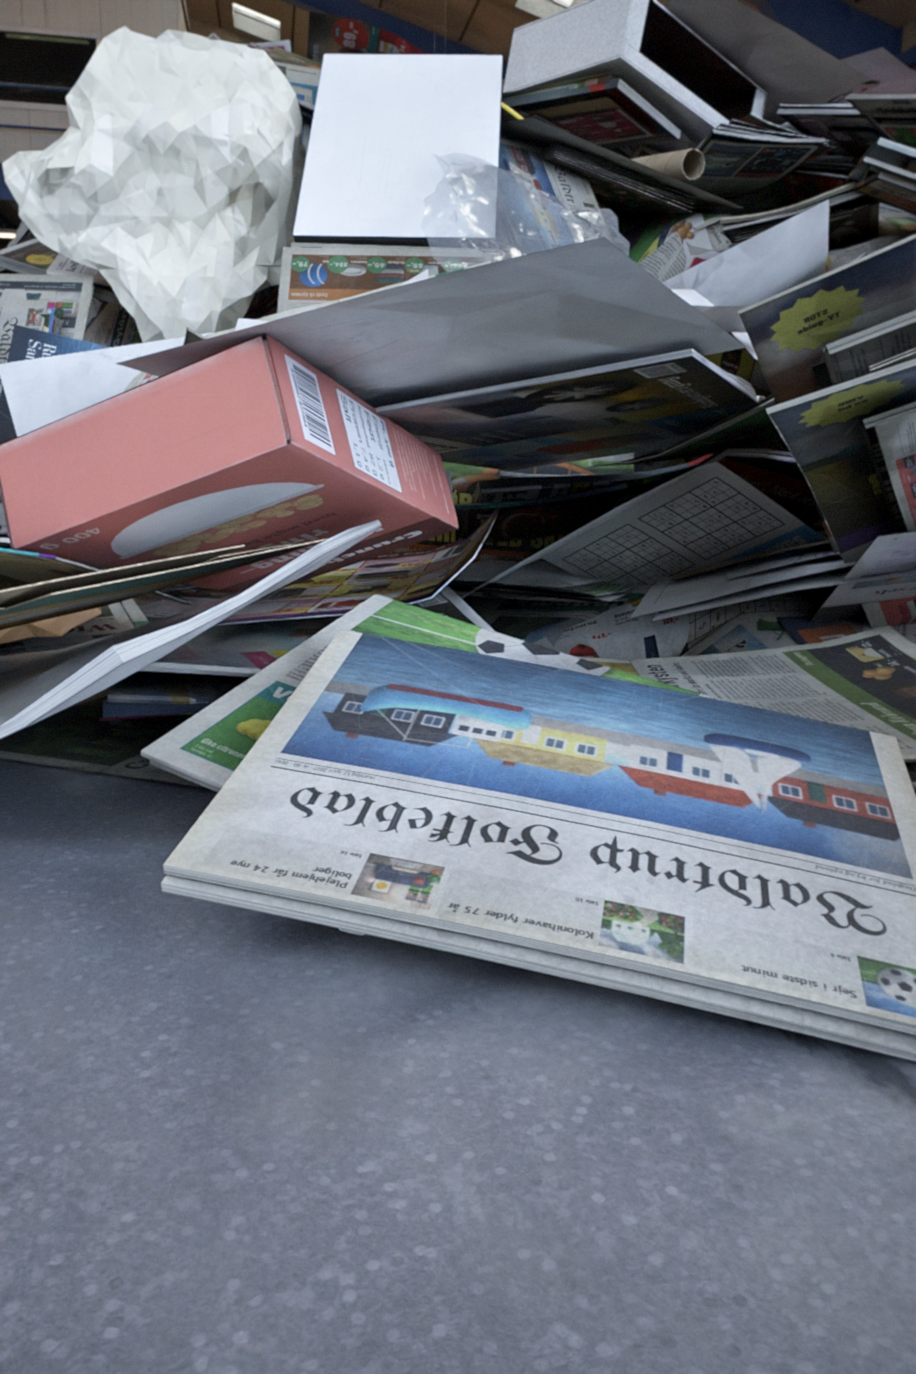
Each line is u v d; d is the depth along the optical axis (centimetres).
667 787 42.3
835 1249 24.9
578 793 41.3
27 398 120.8
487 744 44.0
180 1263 24.1
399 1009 35.2
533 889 35.7
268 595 83.4
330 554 62.8
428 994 36.2
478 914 34.4
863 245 146.4
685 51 184.4
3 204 1538.8
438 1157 27.9
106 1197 26.2
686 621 92.8
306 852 36.7
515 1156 28.0
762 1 1112.5
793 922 35.5
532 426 78.5
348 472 58.4
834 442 64.5
